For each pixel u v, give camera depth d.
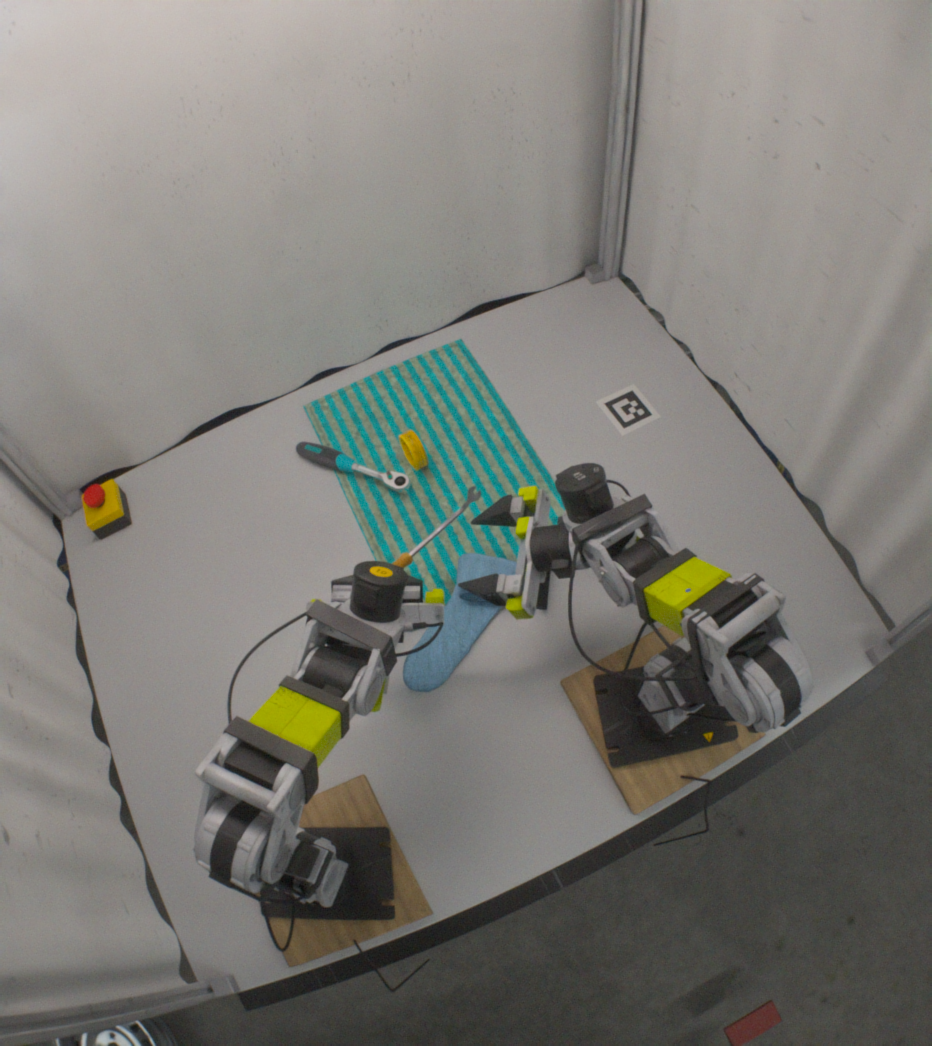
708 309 1.108
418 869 0.862
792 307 0.908
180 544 1.108
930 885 1.453
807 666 0.595
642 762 0.899
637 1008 1.408
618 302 1.296
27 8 0.496
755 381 1.084
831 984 1.368
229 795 0.574
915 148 0.565
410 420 1.186
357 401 1.212
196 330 1.045
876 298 0.745
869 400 0.847
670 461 1.128
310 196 0.927
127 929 0.710
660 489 1.105
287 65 0.737
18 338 0.863
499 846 0.872
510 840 0.875
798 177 0.765
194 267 0.938
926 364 0.715
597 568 0.771
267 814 0.566
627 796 0.879
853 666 0.948
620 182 1.126
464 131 0.961
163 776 0.930
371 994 1.463
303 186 0.908
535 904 1.563
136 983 0.668
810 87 0.654
